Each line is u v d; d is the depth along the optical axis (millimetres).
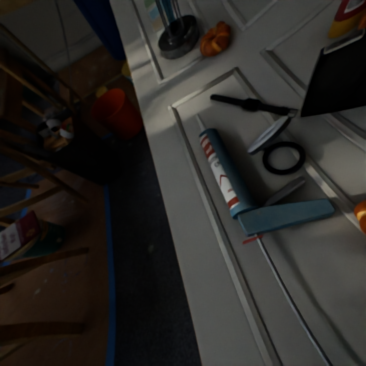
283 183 421
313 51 538
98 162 1496
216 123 559
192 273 411
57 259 1261
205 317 372
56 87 2865
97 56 2827
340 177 389
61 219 1739
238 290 367
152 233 1356
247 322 347
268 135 369
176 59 764
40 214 1861
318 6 585
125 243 1402
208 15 790
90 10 2204
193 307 385
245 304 355
